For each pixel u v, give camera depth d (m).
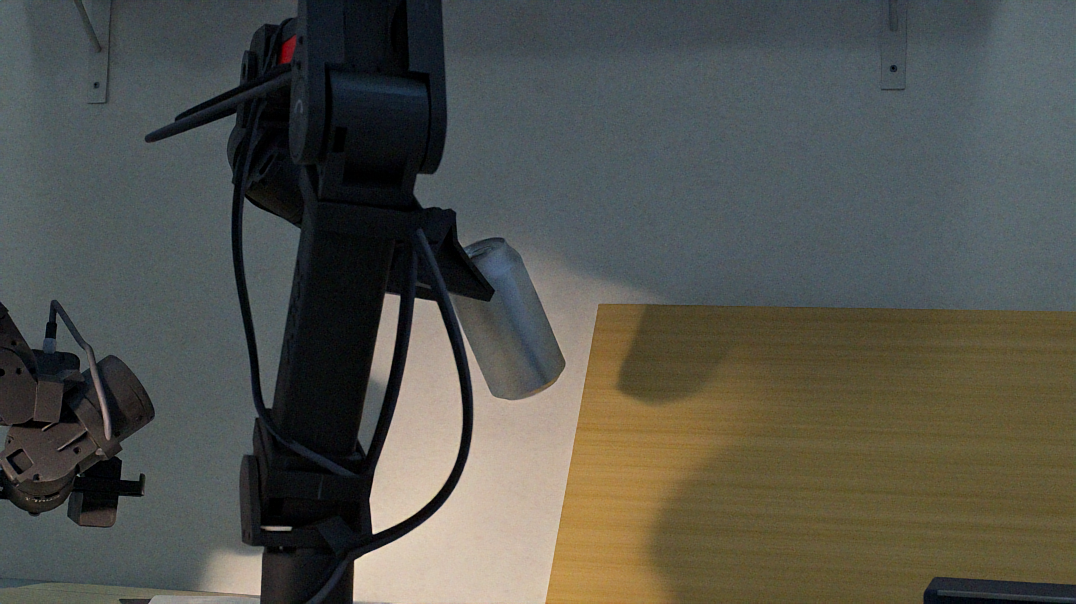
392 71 1.070
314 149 1.023
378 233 1.049
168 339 1.737
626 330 1.570
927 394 1.465
